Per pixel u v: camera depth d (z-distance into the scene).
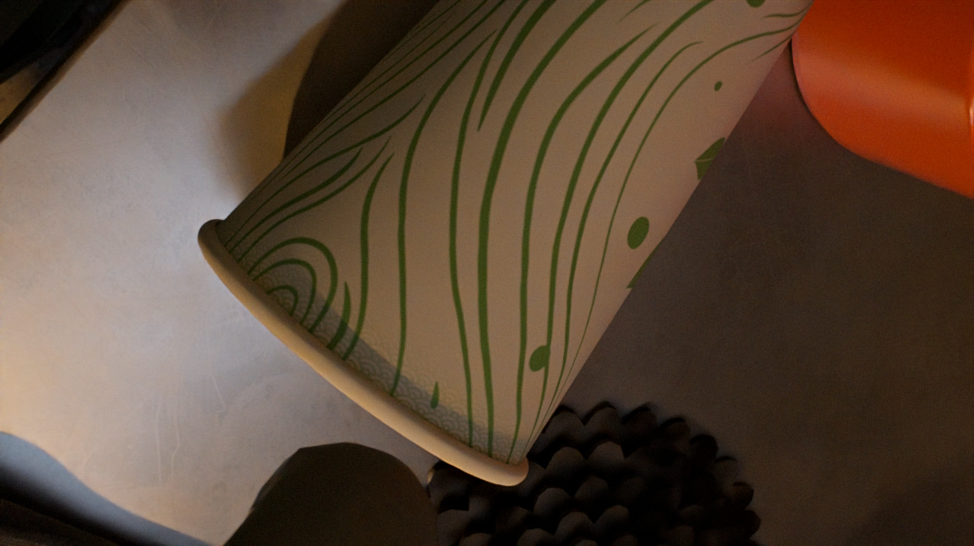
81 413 0.205
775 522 0.277
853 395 0.265
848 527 0.286
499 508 0.233
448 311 0.137
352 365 0.135
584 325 0.153
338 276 0.137
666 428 0.248
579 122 0.141
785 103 0.222
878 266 0.249
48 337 0.196
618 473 0.244
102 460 0.211
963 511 0.298
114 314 0.198
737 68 0.152
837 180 0.235
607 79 0.142
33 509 0.211
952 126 0.169
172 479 0.217
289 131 0.193
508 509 0.232
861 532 0.289
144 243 0.194
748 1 0.148
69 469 0.209
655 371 0.243
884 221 0.244
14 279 0.190
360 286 0.136
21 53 0.719
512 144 0.139
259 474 0.223
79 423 0.206
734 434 0.259
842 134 0.213
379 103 0.148
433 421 0.139
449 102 0.142
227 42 0.183
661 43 0.143
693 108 0.149
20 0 0.328
